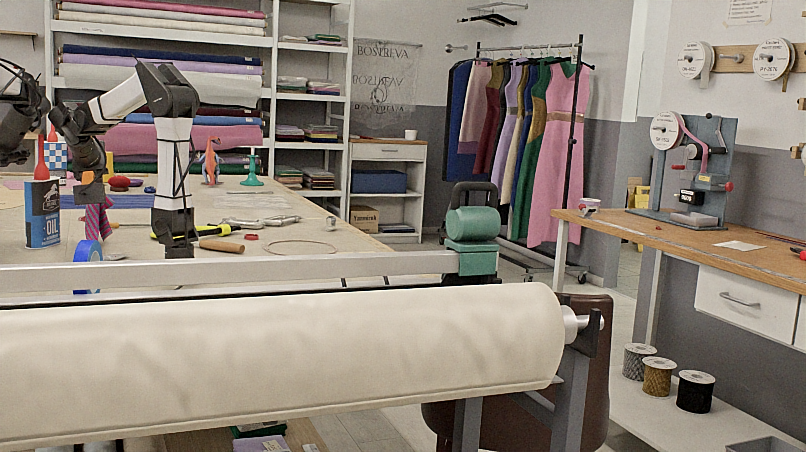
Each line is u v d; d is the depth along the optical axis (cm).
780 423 265.2
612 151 524.3
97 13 517.4
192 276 124.2
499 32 665.7
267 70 614.5
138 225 210.0
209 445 239.2
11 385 78.4
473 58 629.2
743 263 209.1
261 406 91.1
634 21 504.6
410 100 667.9
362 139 616.1
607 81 528.3
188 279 124.0
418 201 652.3
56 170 271.9
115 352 82.6
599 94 536.8
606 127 530.0
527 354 103.5
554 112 513.3
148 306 88.1
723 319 219.2
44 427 81.6
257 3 601.6
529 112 539.2
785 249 235.5
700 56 286.2
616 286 540.9
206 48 592.9
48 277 115.6
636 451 287.0
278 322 90.7
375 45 646.0
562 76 510.3
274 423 100.6
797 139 257.4
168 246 157.9
